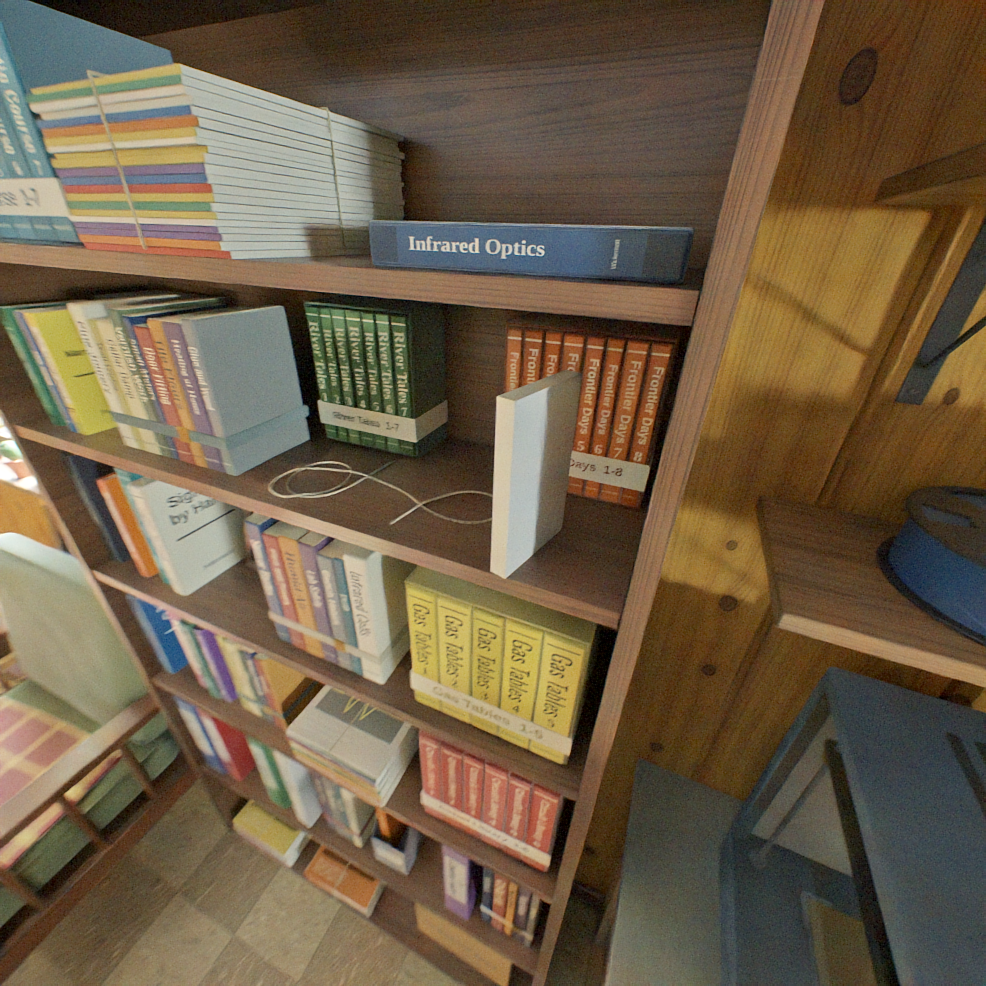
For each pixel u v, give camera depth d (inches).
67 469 30.66
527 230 12.04
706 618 28.32
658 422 19.01
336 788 36.92
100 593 34.69
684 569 27.37
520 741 22.62
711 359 10.49
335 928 49.10
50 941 47.57
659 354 17.63
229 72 23.29
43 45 17.15
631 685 33.58
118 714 44.76
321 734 32.02
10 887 37.68
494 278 11.90
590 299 11.18
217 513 32.39
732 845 28.67
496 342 24.07
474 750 23.22
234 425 22.09
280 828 51.16
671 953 26.68
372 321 22.23
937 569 15.60
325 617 25.01
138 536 31.81
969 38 14.49
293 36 21.26
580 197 19.52
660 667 31.65
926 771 17.52
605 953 43.42
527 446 14.69
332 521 19.62
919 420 19.47
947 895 14.18
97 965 46.14
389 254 13.77
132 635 37.67
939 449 19.64
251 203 15.23
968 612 14.89
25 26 16.63
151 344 20.69
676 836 31.93
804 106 16.64
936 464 19.93
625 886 29.38
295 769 38.13
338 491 21.73
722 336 10.19
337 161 18.27
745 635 27.74
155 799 48.67
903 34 14.98
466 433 27.51
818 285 18.79
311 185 17.33
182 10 21.20
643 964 26.24
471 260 12.94
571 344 18.80
